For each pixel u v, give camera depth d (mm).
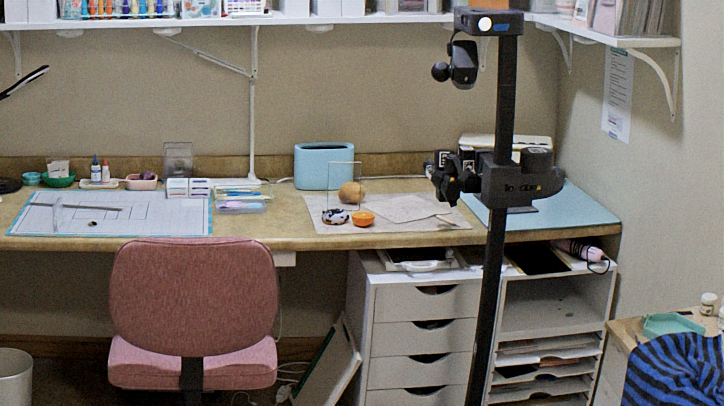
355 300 2591
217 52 3028
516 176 1797
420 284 2328
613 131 2349
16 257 3261
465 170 2083
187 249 2189
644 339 1485
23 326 3298
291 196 2828
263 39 2995
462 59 1902
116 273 2276
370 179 2951
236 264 2183
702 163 1762
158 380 2332
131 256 2233
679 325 1491
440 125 2929
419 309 2341
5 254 3267
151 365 2358
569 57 2707
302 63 2983
